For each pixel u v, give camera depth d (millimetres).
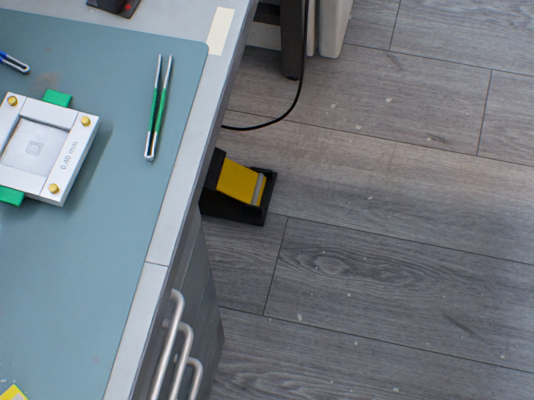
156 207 1046
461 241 1894
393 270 1874
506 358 1796
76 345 986
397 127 2001
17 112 1073
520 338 1811
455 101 2022
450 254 1884
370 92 2038
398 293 1854
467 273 1867
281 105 2031
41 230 1039
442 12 2114
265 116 2022
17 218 1046
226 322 1841
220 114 1106
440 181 1948
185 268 1284
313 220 1922
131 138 1082
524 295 1845
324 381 1789
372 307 1845
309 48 2026
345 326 1831
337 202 1936
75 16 1154
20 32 1145
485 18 2104
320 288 1863
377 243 1898
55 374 974
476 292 1850
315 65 2069
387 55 2074
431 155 1973
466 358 1799
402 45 2083
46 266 1022
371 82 2047
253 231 1916
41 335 992
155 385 1081
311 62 2072
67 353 983
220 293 1866
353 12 2121
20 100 1079
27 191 1033
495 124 1997
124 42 1134
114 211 1046
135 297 1007
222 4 1155
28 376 974
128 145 1078
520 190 1935
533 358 1795
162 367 1090
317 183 1955
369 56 2074
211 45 1131
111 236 1034
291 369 1800
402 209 1926
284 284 1869
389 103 2025
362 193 1943
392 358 1803
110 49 1131
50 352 984
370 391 1779
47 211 1048
